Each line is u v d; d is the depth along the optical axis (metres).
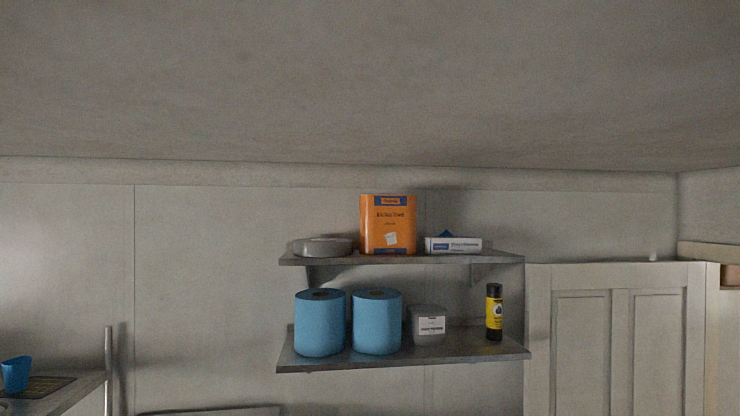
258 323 1.307
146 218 1.249
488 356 1.116
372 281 1.364
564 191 1.473
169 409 1.268
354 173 1.350
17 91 0.542
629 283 1.376
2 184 1.186
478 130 0.779
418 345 1.187
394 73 0.463
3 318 1.192
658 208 1.534
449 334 1.303
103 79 0.490
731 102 0.574
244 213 1.295
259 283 1.306
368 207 1.175
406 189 1.378
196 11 0.322
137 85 0.513
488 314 1.252
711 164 1.286
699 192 1.459
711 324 1.481
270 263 1.310
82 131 0.813
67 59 0.426
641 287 1.383
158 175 1.254
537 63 0.429
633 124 0.719
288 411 1.326
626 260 1.515
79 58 0.423
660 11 0.318
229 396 1.296
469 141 0.899
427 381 1.398
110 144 0.970
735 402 1.657
